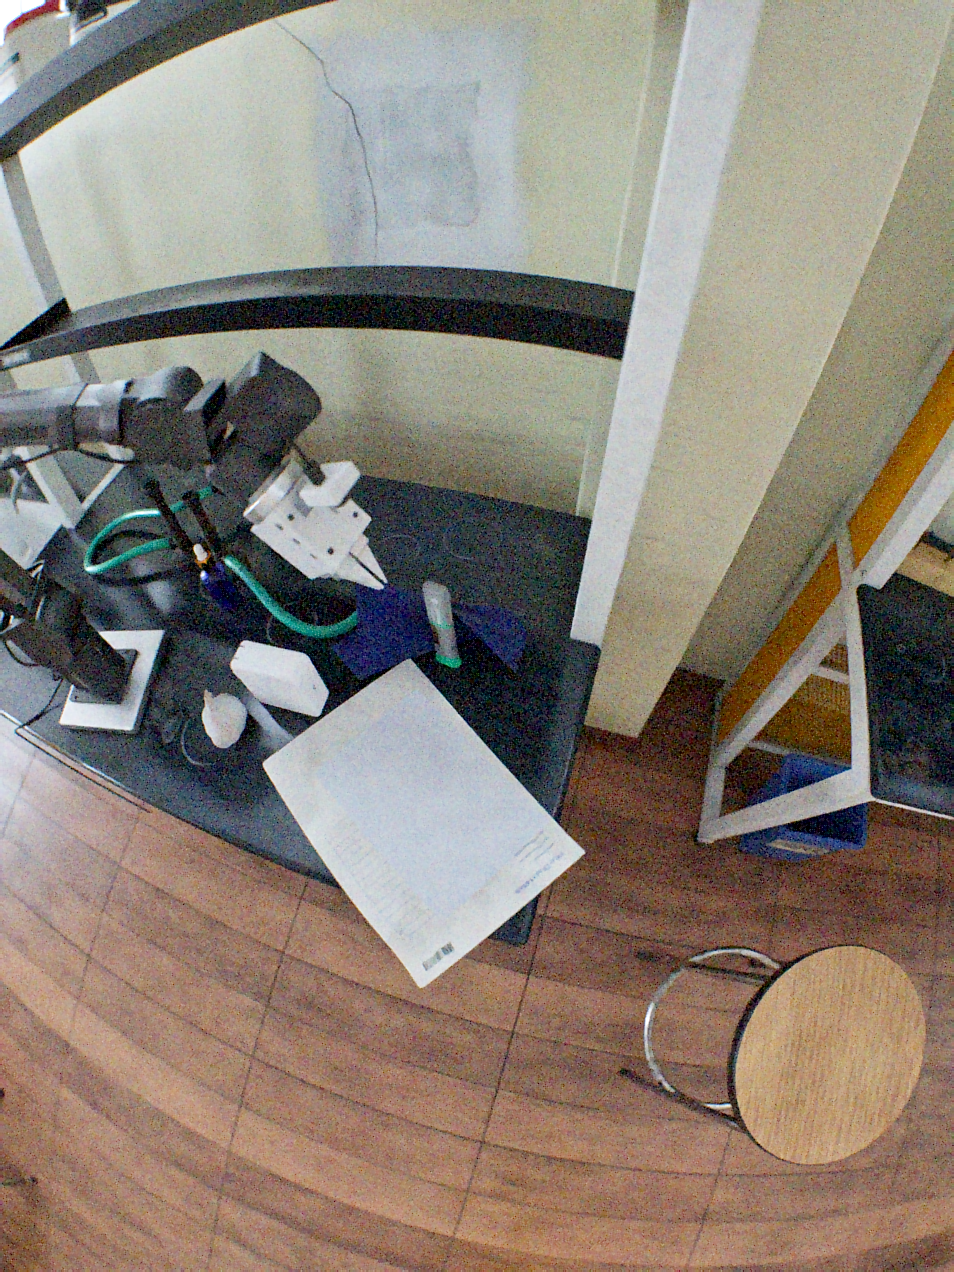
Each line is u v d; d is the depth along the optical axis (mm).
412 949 464
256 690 530
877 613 705
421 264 659
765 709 1091
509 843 515
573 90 382
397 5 259
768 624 1169
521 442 958
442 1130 954
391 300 333
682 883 1288
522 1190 890
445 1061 1039
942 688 653
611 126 424
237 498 385
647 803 1384
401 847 504
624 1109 1008
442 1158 916
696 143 191
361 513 453
